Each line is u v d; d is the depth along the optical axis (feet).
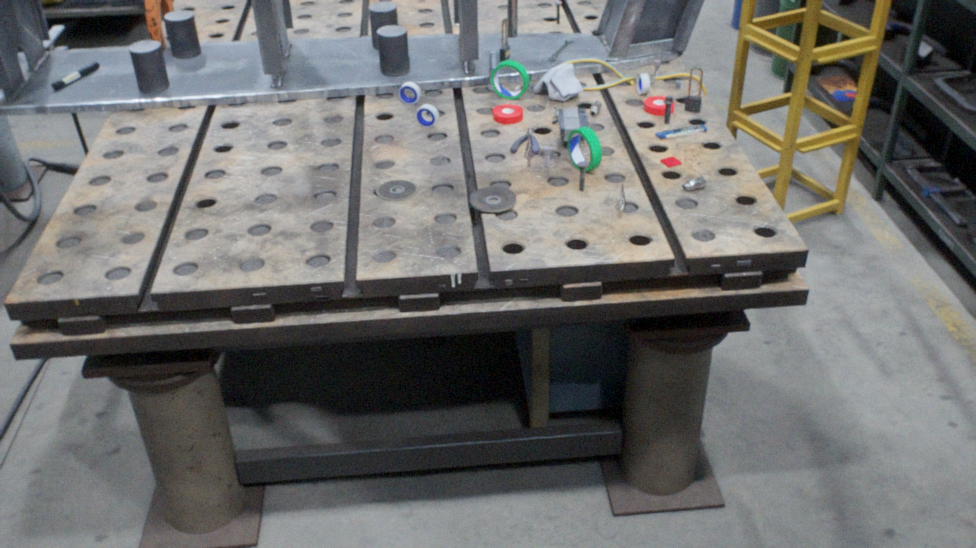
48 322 5.911
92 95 8.016
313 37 9.272
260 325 5.944
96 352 5.938
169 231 6.586
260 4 7.617
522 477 7.990
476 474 8.027
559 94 7.907
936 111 10.085
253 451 7.522
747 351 9.301
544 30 9.316
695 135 7.379
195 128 7.642
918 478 7.901
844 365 9.102
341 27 9.507
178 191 6.874
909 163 11.309
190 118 7.799
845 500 7.720
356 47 8.812
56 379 9.141
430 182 6.838
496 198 6.601
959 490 7.786
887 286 10.153
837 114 10.985
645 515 7.629
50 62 8.643
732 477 7.947
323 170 7.045
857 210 11.451
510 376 9.057
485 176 6.897
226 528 7.546
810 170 12.292
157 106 7.958
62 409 8.788
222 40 9.249
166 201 6.681
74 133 13.583
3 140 11.826
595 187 6.735
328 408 8.734
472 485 7.926
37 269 6.001
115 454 8.298
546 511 7.681
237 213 6.527
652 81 8.153
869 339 9.420
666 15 8.561
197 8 10.035
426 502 7.782
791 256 6.054
